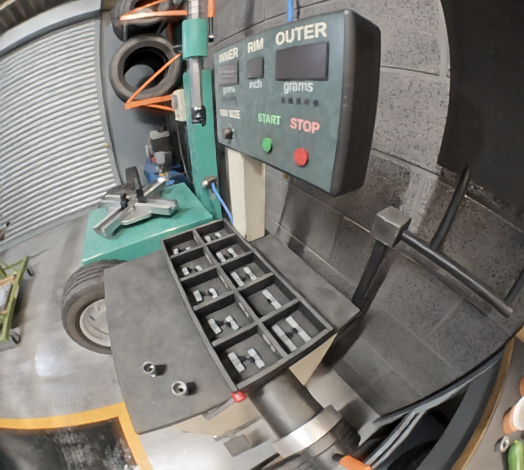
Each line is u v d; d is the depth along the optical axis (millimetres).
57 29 957
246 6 634
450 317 411
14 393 472
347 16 150
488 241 298
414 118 377
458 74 192
